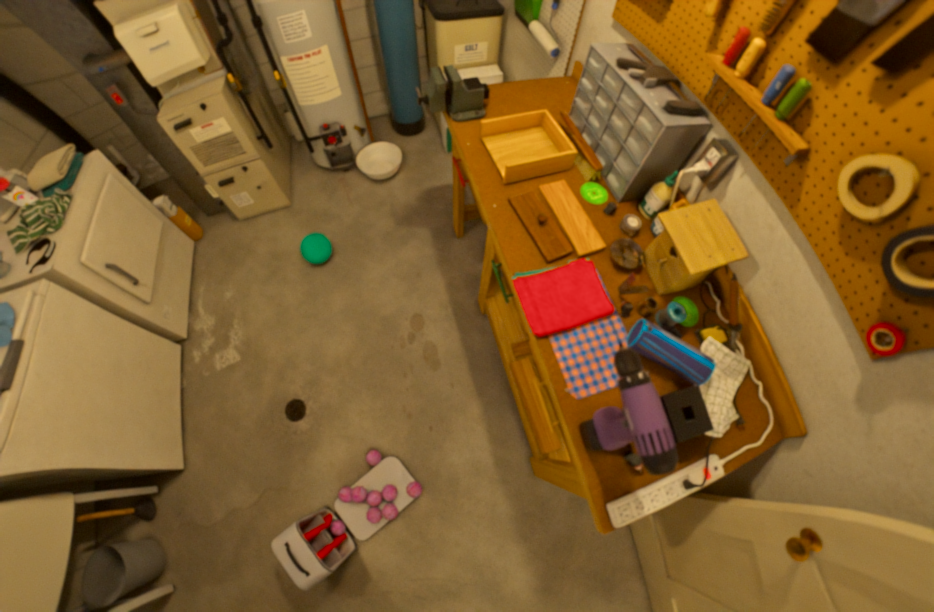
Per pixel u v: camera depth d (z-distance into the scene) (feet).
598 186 3.306
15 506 2.340
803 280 2.021
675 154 2.692
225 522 4.389
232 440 4.902
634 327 2.633
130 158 6.206
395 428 5.071
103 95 3.469
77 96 4.421
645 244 3.041
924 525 1.384
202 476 4.641
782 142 1.700
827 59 1.284
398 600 4.096
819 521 1.557
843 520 1.400
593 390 2.501
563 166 3.315
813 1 1.282
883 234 1.327
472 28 5.270
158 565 3.815
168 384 4.814
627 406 1.762
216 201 6.383
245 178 5.702
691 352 2.346
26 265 2.793
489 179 3.312
